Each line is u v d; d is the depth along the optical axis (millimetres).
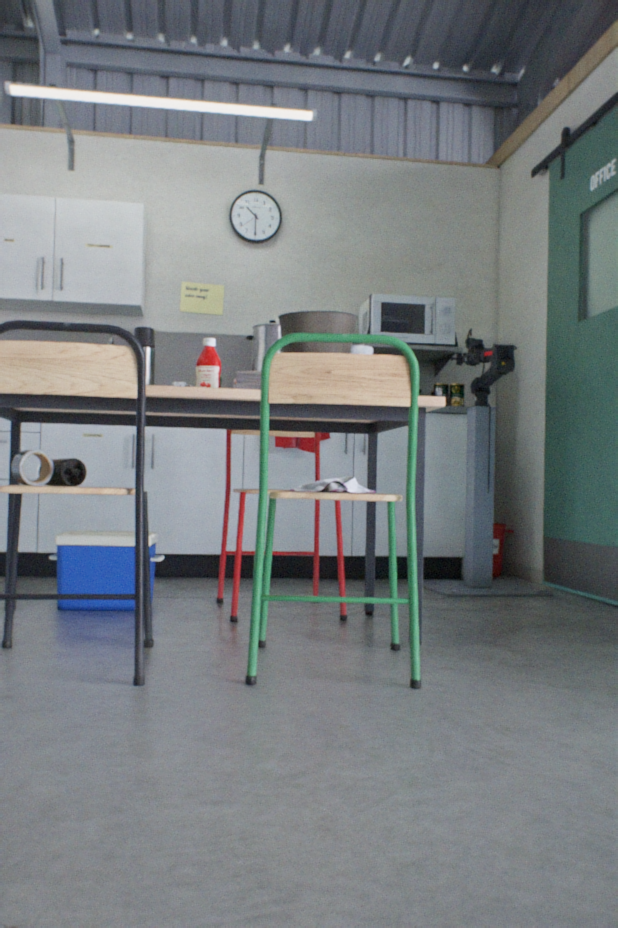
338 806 1214
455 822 1166
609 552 3431
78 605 2981
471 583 3850
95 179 4599
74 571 2979
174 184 4660
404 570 4275
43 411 2899
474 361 3936
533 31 4918
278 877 991
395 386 1977
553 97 4170
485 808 1220
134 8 4716
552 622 2968
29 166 4550
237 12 4752
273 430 3006
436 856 1057
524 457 4458
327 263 4774
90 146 4599
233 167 4709
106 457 4009
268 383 1980
